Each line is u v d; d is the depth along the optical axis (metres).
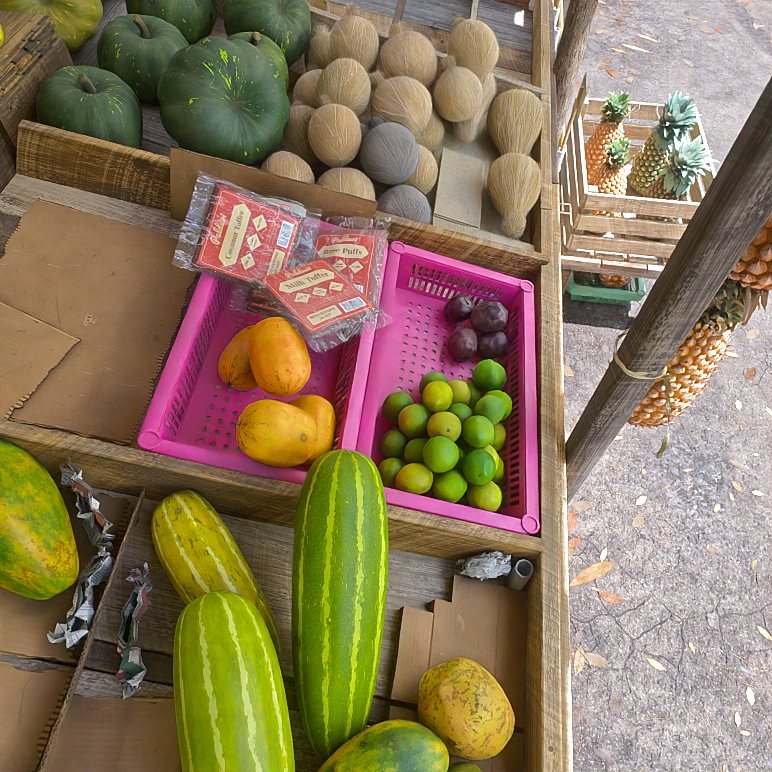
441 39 1.848
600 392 0.870
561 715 0.759
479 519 0.881
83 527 0.819
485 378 1.023
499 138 1.442
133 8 1.343
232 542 0.794
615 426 0.890
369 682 0.729
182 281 1.074
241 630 0.667
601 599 1.621
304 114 1.231
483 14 1.980
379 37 1.505
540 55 1.679
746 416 1.956
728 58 3.227
